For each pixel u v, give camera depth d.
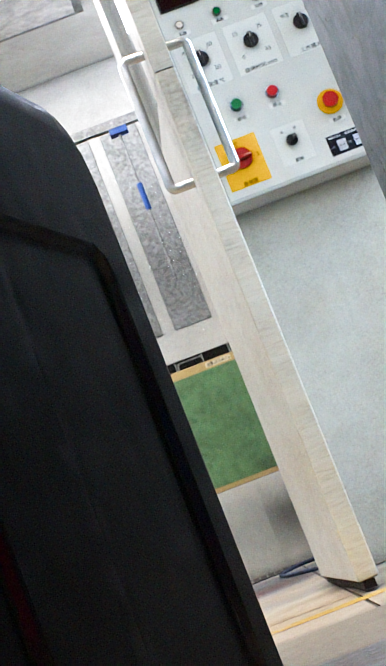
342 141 3.885
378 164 1.222
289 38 3.928
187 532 0.433
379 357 3.946
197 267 6.958
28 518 0.318
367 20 1.049
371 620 2.272
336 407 3.932
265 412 3.588
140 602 0.371
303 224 4.003
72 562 0.332
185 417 0.470
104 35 6.803
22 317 0.375
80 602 0.327
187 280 6.945
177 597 0.400
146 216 6.994
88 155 7.045
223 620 0.431
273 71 3.918
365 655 1.804
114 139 7.051
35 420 0.346
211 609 0.424
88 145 7.052
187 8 3.951
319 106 3.898
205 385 6.830
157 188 7.011
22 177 0.412
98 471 0.382
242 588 0.451
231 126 3.902
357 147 3.881
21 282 0.385
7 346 0.348
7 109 0.425
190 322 6.917
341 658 1.876
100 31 6.736
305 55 3.921
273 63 3.920
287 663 2.097
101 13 3.921
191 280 6.944
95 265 0.455
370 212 4.001
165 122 3.269
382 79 1.076
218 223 3.041
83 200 0.461
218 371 6.836
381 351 3.948
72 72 7.110
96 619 0.331
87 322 0.424
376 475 3.904
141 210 6.999
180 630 0.391
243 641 0.441
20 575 0.303
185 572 0.415
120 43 3.825
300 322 3.967
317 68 3.914
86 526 0.349
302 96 3.906
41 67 6.900
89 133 6.311
